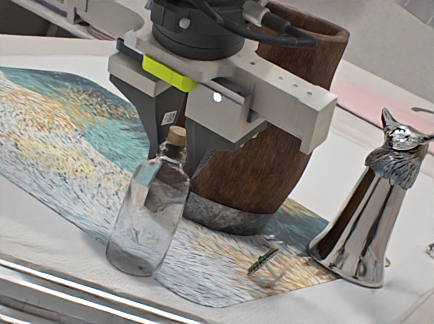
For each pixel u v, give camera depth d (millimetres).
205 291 749
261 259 798
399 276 973
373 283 907
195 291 742
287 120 636
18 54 1163
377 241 903
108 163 930
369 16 2886
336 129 1499
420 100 2129
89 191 844
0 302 584
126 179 909
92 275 700
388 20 2867
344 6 2912
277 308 779
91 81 1177
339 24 2921
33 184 808
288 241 931
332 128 1494
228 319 724
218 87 643
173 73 641
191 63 635
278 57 837
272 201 882
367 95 1839
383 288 922
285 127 640
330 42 848
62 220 768
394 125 897
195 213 871
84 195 831
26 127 931
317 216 1042
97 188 858
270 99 637
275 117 641
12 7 3093
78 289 602
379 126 1647
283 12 925
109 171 911
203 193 862
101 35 2720
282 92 629
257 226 895
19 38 1236
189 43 631
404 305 902
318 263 906
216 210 867
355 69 2166
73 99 1078
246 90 642
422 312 905
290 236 947
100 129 1017
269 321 750
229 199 863
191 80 640
